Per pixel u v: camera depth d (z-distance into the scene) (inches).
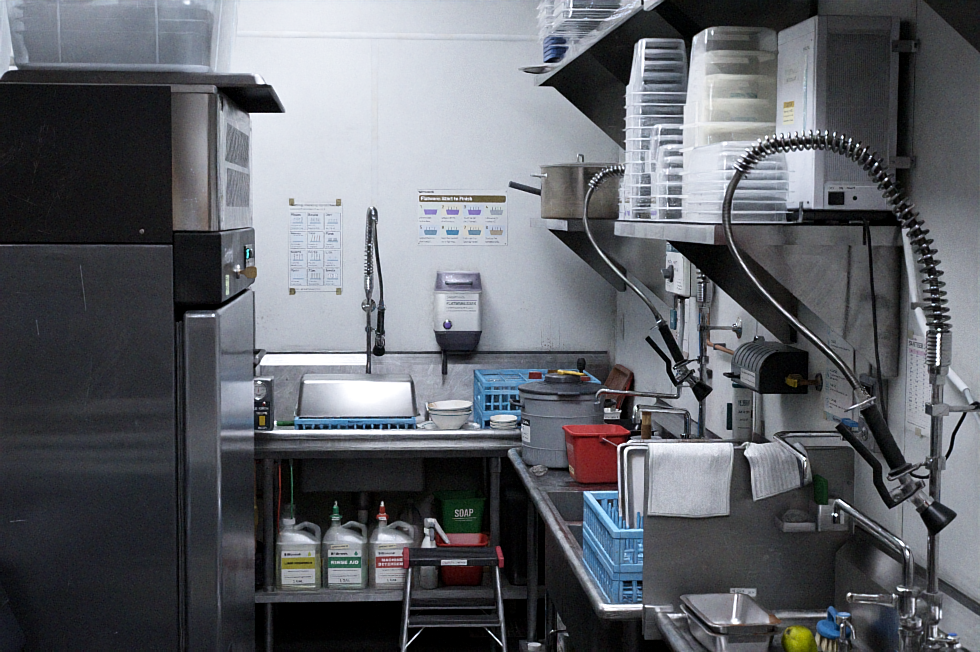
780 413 162.16
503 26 264.65
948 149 115.15
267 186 263.62
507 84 265.49
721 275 155.49
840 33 121.77
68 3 106.01
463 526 253.37
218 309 99.20
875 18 121.77
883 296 125.09
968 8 101.80
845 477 136.90
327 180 264.35
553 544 191.36
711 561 136.64
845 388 139.62
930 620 106.37
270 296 265.14
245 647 117.54
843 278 124.71
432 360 266.56
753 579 137.07
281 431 237.49
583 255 258.53
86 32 98.35
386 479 243.07
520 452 228.41
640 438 215.35
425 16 263.47
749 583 137.07
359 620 262.71
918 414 121.13
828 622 130.28
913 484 104.56
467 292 260.83
